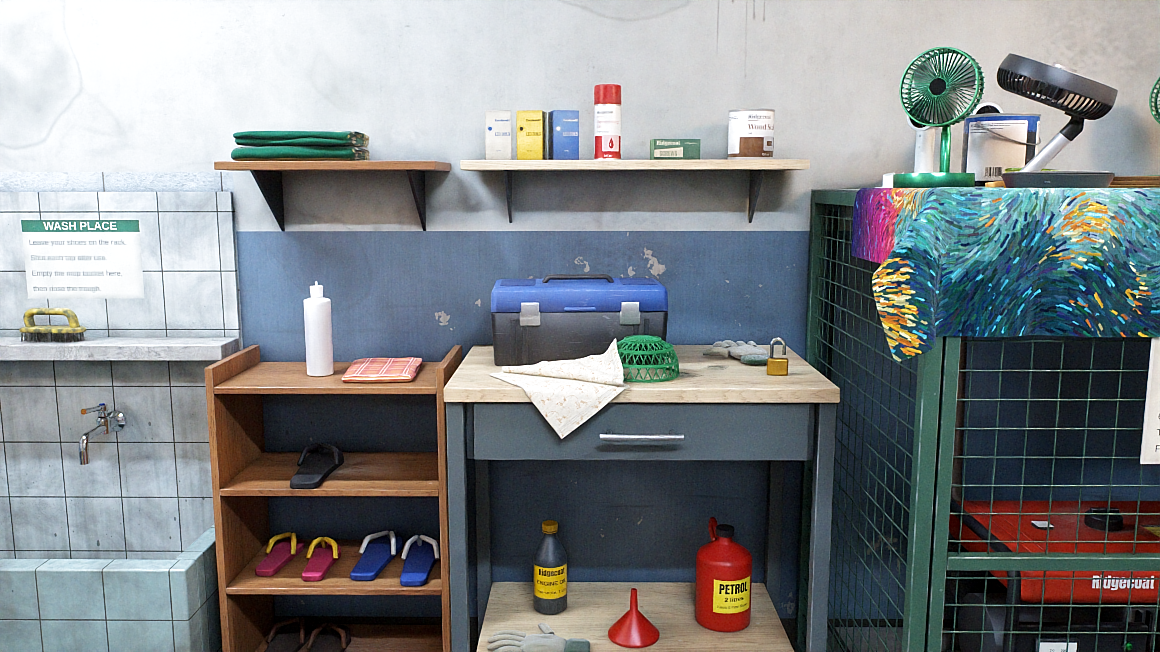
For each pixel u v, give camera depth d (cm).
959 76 181.3
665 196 227.2
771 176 226.1
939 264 145.8
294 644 229.9
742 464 237.4
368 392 203.8
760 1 219.9
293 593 211.2
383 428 237.2
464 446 186.9
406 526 241.1
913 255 143.7
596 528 240.5
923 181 177.7
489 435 185.5
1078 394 233.4
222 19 222.2
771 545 235.4
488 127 212.0
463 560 189.6
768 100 223.4
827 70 222.1
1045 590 178.7
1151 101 207.8
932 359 150.3
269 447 238.4
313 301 212.0
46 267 230.5
